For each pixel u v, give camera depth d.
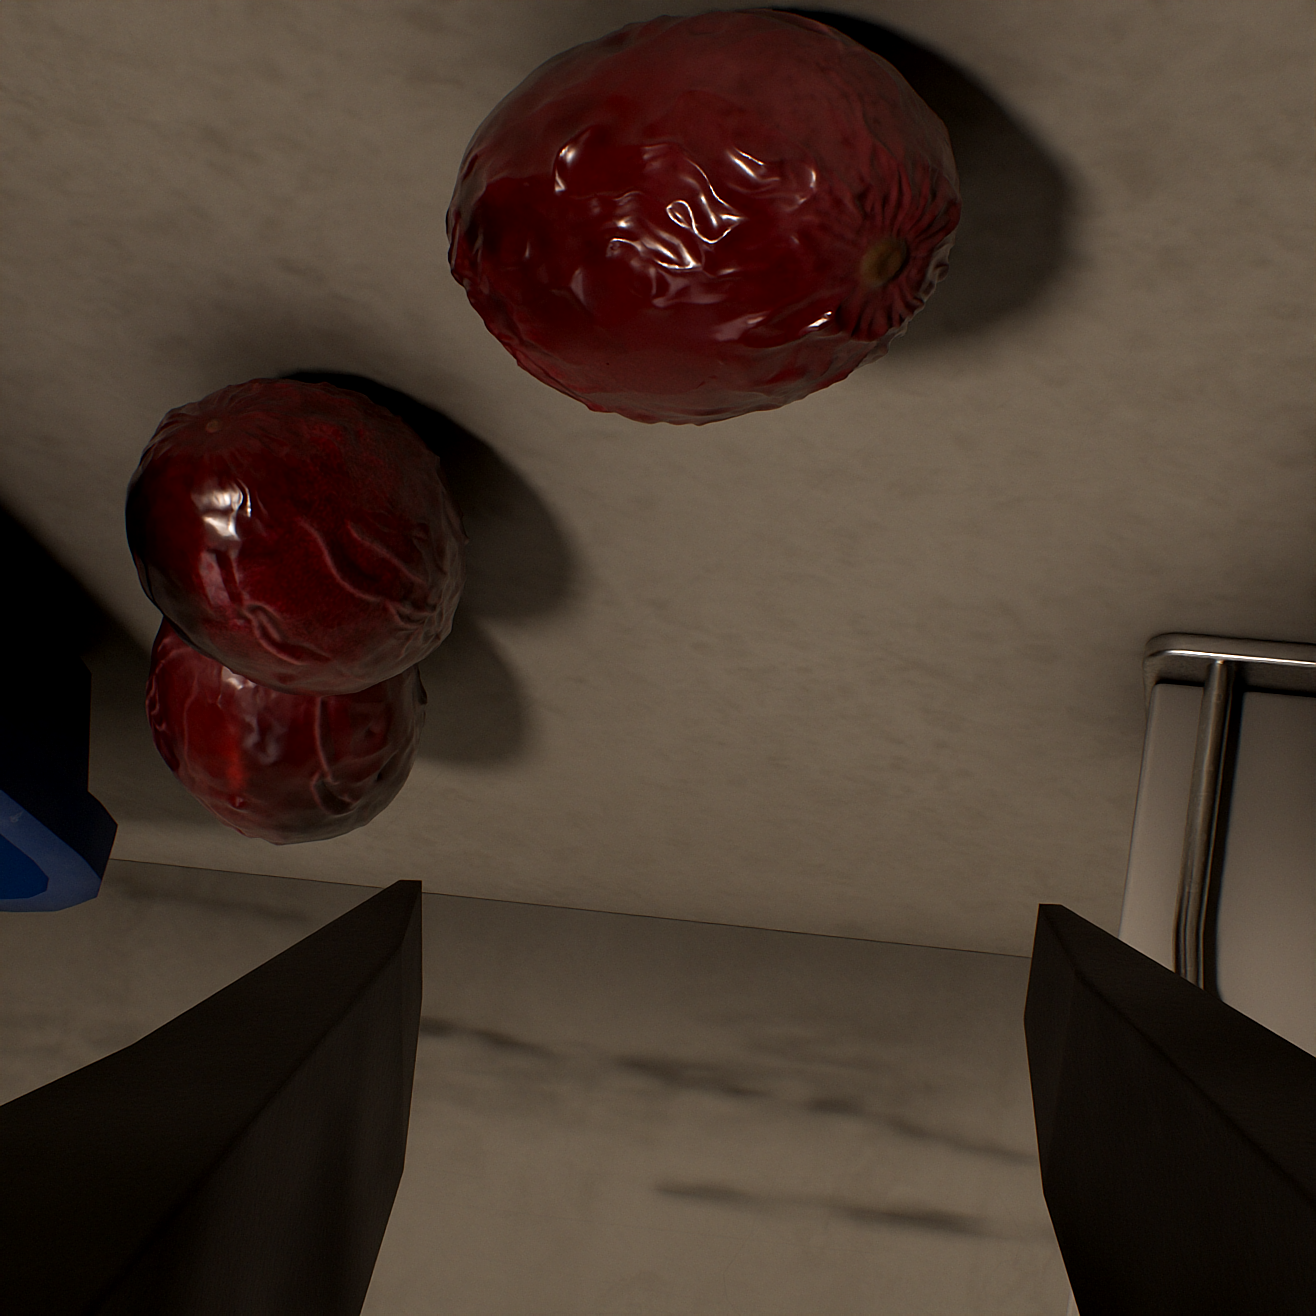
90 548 0.466
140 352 0.402
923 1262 0.551
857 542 0.410
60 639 0.491
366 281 0.372
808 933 0.566
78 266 0.383
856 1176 0.562
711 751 0.491
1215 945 0.400
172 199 0.363
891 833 0.508
